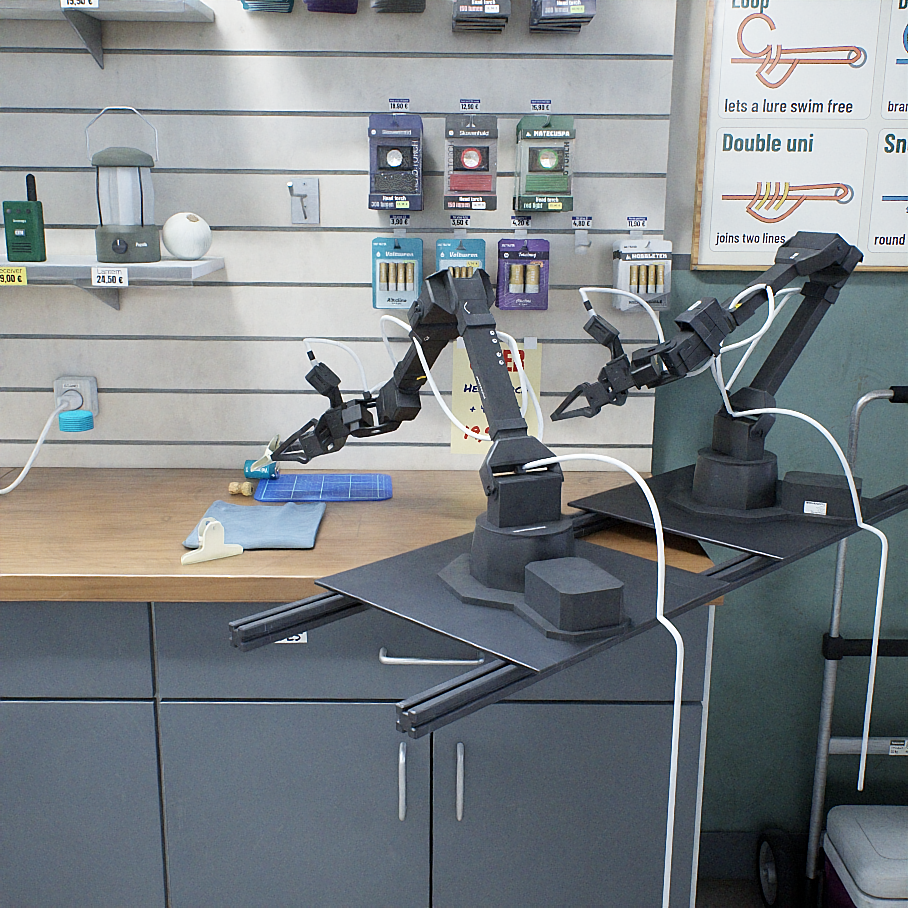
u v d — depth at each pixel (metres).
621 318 2.049
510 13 1.743
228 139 1.970
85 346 2.057
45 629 1.583
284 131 1.967
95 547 1.655
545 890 1.688
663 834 1.666
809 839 2.159
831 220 2.029
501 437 1.403
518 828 1.662
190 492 1.951
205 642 1.589
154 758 1.632
